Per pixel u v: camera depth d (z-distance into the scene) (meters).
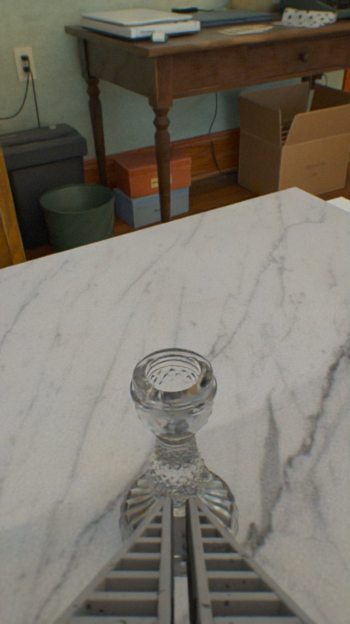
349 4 2.039
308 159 2.369
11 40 1.969
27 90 2.014
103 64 1.917
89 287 0.490
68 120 2.227
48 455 0.330
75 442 0.338
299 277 0.496
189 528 0.170
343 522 0.288
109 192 1.860
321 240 0.555
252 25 1.879
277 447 0.331
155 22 1.695
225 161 2.748
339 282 0.487
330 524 0.287
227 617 0.119
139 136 2.438
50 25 2.014
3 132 2.111
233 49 1.728
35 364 0.402
